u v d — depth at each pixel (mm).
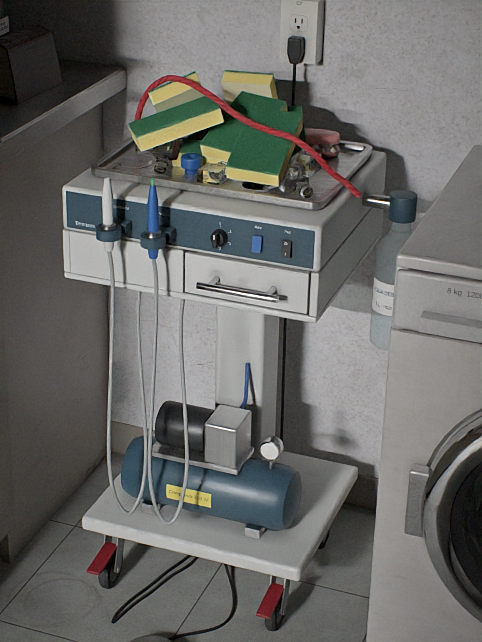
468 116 2504
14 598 2632
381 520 2231
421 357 2082
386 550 2252
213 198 2264
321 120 2610
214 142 2335
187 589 2669
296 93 2606
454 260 2006
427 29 2465
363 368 2800
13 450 2656
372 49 2517
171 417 2538
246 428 2536
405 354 2090
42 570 2713
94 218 2302
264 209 2225
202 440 2520
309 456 2937
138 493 2603
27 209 2536
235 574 2716
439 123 2529
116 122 2770
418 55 2491
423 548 2225
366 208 2418
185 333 2920
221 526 2584
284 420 2922
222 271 2256
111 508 2630
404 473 2179
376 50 2515
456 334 2012
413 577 2255
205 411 2538
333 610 2621
